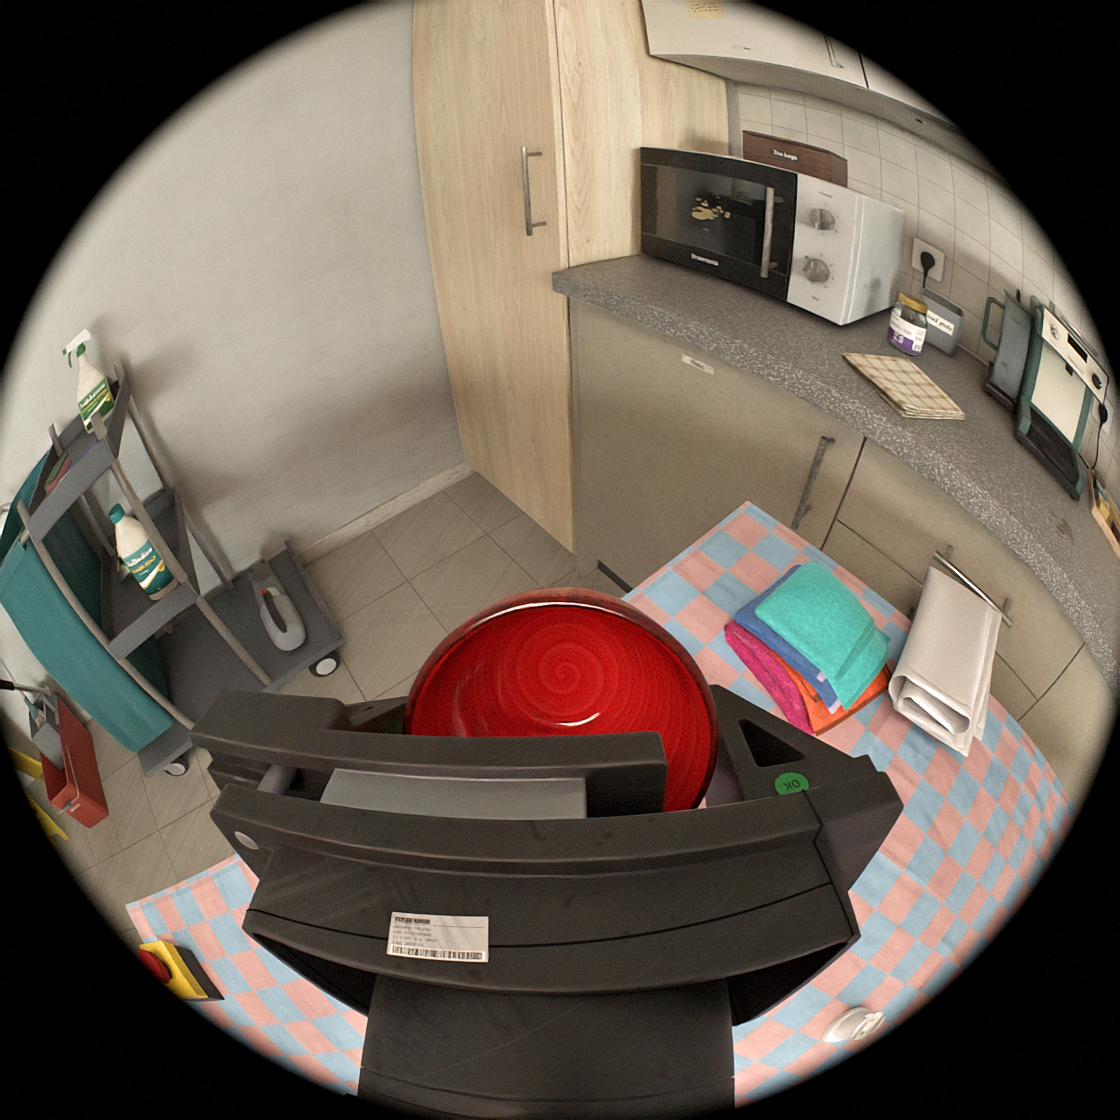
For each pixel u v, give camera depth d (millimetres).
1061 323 278
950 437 484
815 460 625
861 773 85
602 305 804
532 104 639
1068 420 414
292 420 1302
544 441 1292
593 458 1153
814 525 733
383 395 1466
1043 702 407
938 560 515
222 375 1066
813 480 648
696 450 874
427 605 1490
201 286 866
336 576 1580
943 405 521
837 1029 152
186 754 1115
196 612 1298
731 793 96
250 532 1398
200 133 485
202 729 73
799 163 562
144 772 907
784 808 56
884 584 659
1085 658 305
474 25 503
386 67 701
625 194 845
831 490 673
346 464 1519
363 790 67
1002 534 410
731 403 752
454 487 1848
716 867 53
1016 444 490
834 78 332
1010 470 444
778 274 705
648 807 72
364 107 790
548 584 1526
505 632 174
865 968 211
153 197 539
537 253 910
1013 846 225
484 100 703
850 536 680
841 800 54
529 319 1061
